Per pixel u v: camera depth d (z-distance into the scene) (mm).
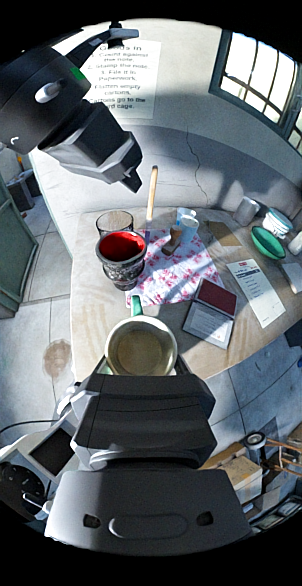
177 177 415
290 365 991
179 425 58
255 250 441
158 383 94
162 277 324
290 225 411
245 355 248
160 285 313
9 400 602
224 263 377
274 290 350
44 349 898
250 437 619
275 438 583
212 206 561
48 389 750
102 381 91
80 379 199
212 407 84
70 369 864
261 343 264
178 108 200
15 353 819
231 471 369
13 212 917
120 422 59
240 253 414
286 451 452
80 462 484
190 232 350
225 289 313
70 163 105
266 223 495
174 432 53
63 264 1326
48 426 594
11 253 951
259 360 1025
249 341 265
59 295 1152
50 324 1008
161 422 60
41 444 159
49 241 1480
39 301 1091
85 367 211
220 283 336
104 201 438
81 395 77
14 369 751
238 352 251
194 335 259
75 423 259
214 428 721
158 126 249
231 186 470
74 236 529
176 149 321
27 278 1176
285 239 565
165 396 81
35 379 762
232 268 368
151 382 95
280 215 443
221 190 486
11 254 952
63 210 412
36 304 1072
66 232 498
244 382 921
